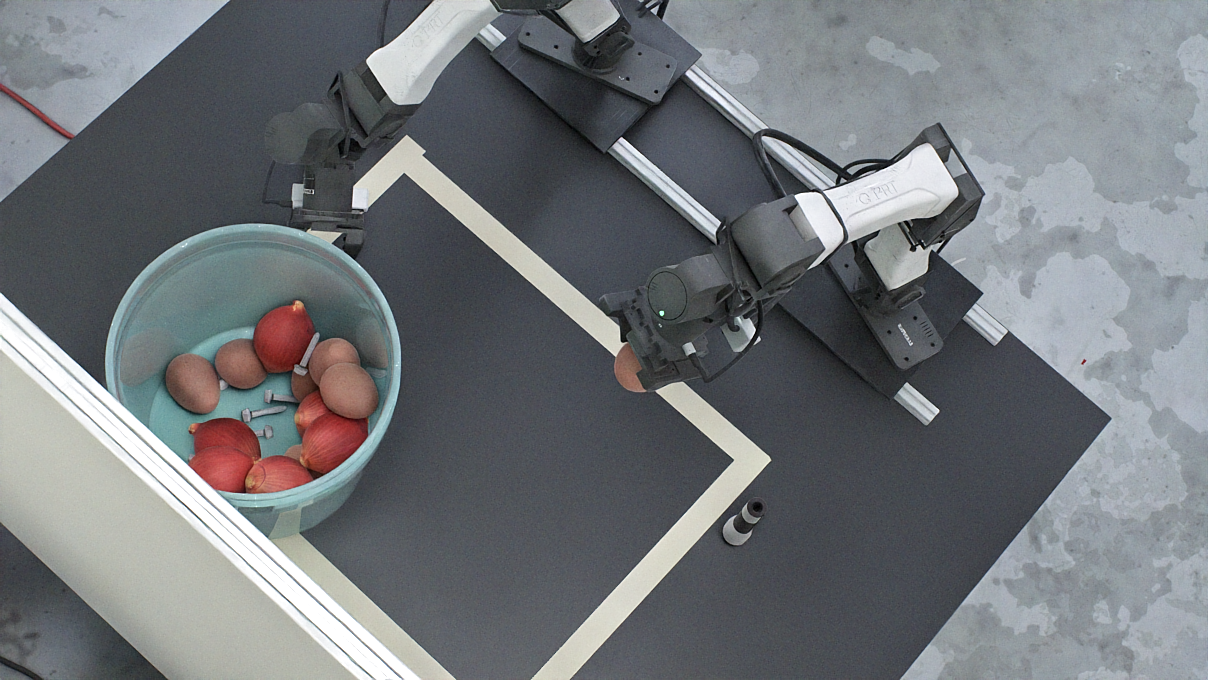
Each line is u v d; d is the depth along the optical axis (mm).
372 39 2569
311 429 2253
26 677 2996
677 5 3521
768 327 2513
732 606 2389
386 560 2351
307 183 2292
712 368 2485
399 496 2378
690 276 1947
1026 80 3568
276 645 1383
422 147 2529
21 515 2044
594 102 2554
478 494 2392
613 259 2515
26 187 2441
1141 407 3390
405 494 2380
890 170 2043
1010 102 3549
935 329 2515
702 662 2362
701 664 2361
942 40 3571
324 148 2245
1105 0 3645
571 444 2428
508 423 2426
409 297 2461
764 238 1967
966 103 3536
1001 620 3233
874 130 3493
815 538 2431
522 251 2502
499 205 2518
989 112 3536
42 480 1659
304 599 1244
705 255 1970
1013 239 3461
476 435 2416
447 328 2455
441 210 2505
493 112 2559
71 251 2422
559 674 2334
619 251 2520
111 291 2412
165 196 2461
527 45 2556
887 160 2265
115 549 1655
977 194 2058
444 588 2349
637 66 2568
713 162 2578
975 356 2539
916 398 2489
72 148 2465
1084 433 2525
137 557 1585
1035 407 2527
